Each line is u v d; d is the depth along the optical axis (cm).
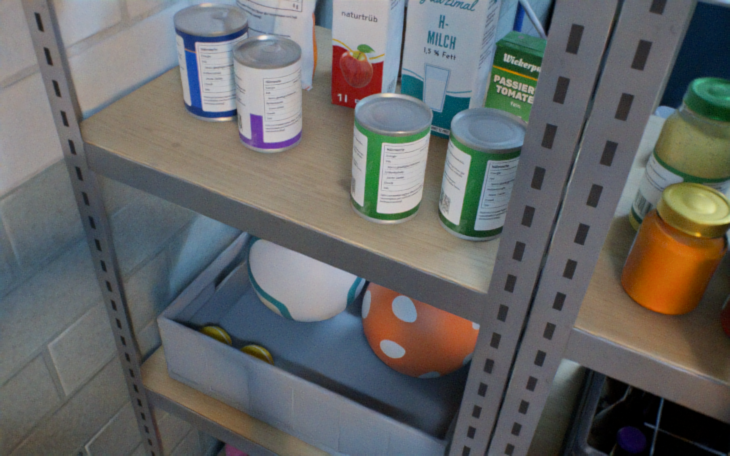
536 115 50.4
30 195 81.3
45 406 96.4
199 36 76.6
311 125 84.2
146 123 82.7
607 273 66.0
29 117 77.3
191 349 102.4
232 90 81.8
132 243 101.5
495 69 75.0
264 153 79.0
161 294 112.9
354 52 82.7
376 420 90.3
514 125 65.8
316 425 98.5
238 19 80.3
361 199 69.4
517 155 63.0
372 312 102.8
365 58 82.7
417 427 103.8
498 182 64.2
